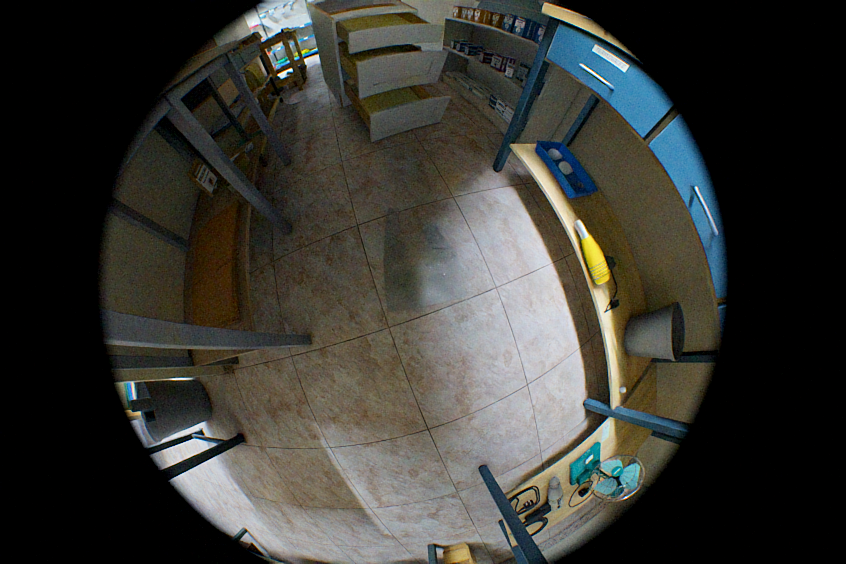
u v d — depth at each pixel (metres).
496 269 0.804
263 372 0.695
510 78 0.663
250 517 0.374
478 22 0.460
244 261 0.501
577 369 0.690
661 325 0.309
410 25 0.371
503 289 0.785
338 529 0.452
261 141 0.657
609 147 0.513
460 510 0.517
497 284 0.790
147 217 0.260
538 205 0.886
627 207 0.567
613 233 0.620
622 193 0.566
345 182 0.910
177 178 0.436
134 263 0.227
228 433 0.581
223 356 0.427
